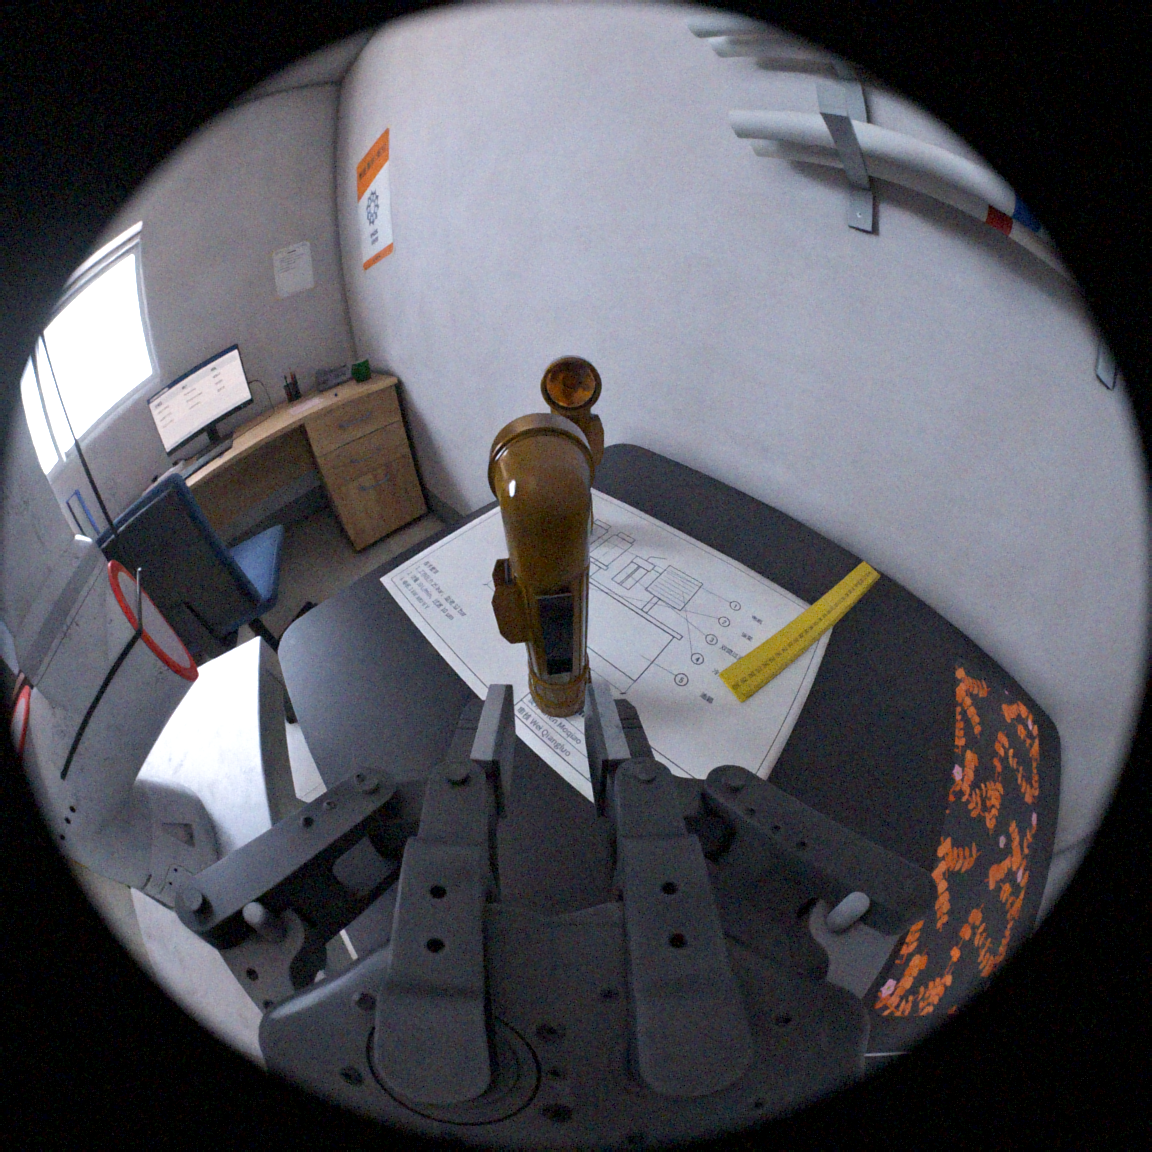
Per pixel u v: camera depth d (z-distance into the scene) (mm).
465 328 774
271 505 1560
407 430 1447
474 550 405
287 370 1254
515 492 136
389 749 241
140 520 333
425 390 1118
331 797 50
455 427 1096
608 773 73
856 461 354
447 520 1629
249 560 835
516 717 267
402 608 345
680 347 453
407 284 833
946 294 139
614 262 425
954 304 138
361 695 273
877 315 228
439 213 558
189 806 135
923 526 311
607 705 94
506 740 86
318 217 809
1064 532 117
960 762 175
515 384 769
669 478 517
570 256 464
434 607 346
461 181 451
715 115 145
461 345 828
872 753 215
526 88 195
